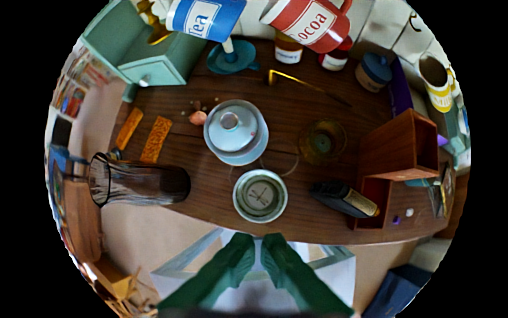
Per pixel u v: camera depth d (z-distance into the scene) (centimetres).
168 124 34.0
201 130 34.4
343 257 30.4
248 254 10.6
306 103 33.8
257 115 26.7
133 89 36.3
